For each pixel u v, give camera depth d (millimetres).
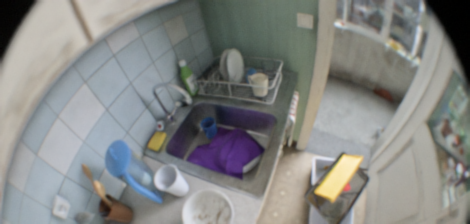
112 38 364
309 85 914
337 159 1194
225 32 814
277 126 667
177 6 545
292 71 887
